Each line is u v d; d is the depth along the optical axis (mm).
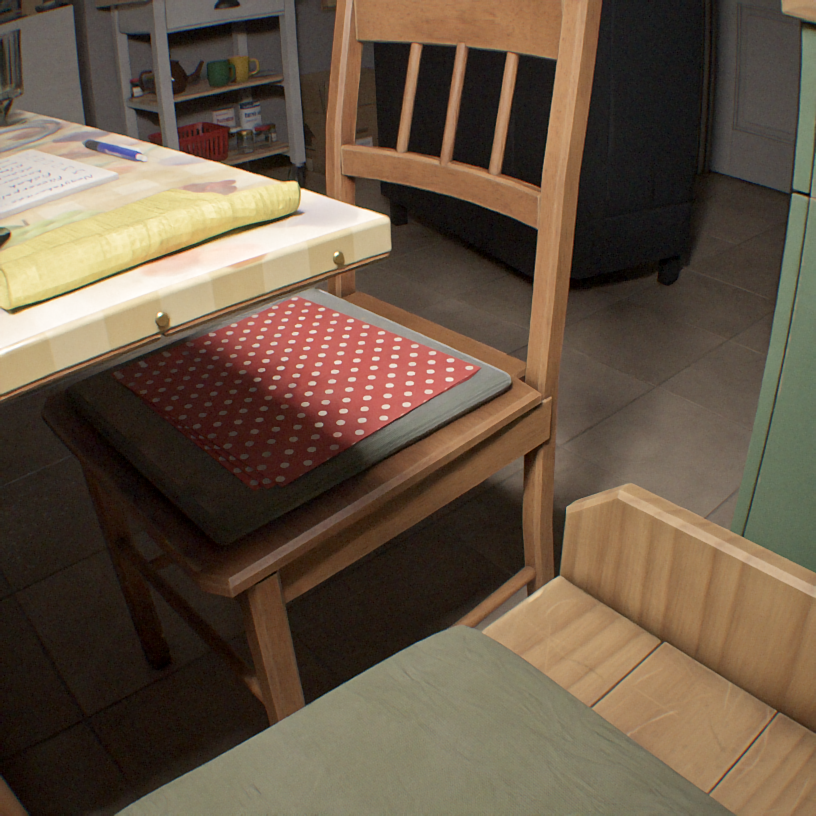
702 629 532
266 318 982
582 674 541
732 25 2886
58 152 701
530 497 971
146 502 720
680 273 2322
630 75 1813
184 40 2956
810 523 762
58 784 936
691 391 1749
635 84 1832
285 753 454
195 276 402
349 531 736
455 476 820
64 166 621
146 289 391
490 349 948
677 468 1511
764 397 759
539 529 993
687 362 1861
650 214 2049
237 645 1171
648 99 1872
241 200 446
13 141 790
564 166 765
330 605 1241
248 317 986
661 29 1790
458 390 828
